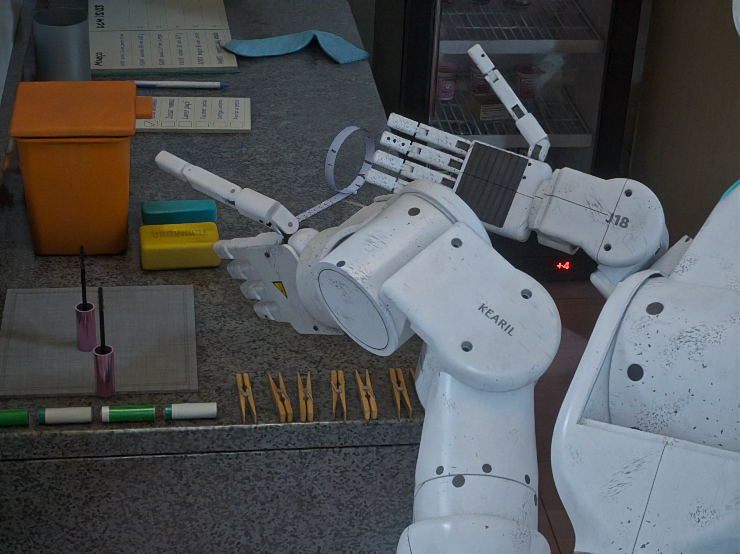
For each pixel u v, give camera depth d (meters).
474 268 0.946
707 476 0.783
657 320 0.848
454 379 0.934
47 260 1.680
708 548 0.774
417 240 0.972
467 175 1.490
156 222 1.725
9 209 1.770
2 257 1.681
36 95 1.667
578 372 0.849
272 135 1.993
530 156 1.488
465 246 0.953
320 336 1.568
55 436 1.404
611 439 0.817
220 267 1.684
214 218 1.741
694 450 0.796
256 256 1.121
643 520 0.791
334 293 0.993
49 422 1.409
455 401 0.927
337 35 2.321
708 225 0.901
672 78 3.153
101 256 1.693
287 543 1.501
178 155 1.928
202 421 1.428
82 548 1.473
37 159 1.617
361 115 2.062
